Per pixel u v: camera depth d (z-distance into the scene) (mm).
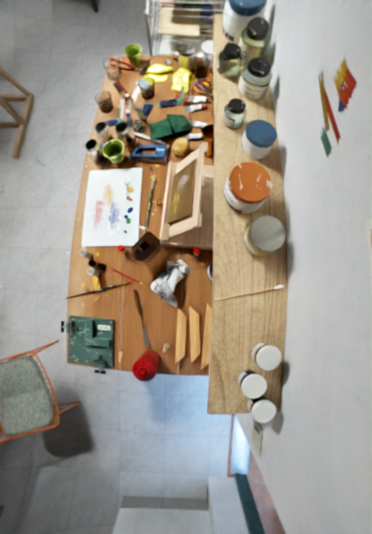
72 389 1758
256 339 549
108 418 1729
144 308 1069
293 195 543
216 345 547
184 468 1674
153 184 1135
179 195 990
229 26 632
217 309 558
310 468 365
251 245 531
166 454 1690
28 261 1897
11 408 1293
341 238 349
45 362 1784
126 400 1755
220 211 589
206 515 1532
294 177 532
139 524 1471
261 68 548
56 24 2256
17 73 2171
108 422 1724
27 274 1882
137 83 1229
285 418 484
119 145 1114
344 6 338
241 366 541
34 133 2070
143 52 2212
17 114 1927
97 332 1041
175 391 1770
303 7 457
